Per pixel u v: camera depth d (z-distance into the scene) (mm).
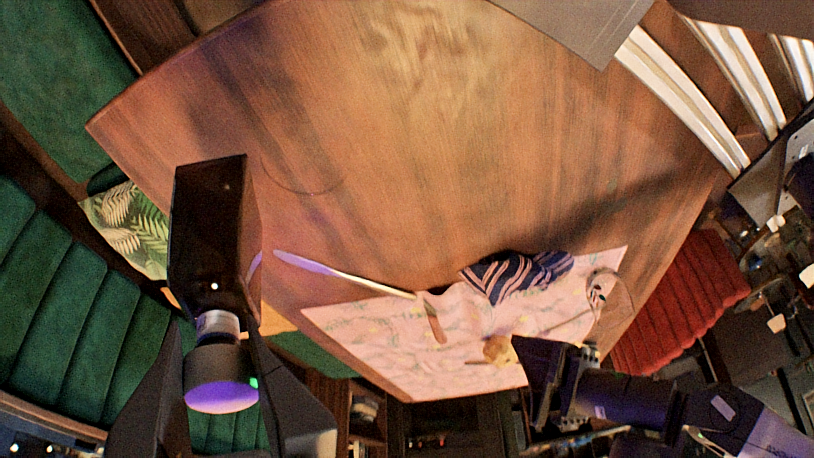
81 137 524
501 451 2133
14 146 549
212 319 159
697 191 337
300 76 233
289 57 220
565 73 234
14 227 511
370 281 455
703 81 222
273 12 192
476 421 2559
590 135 281
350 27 207
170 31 635
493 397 2414
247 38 204
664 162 303
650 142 283
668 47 204
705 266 1130
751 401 180
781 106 898
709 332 2300
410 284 472
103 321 750
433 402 2771
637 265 468
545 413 317
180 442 107
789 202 286
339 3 192
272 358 134
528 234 394
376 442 2037
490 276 436
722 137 236
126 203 588
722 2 51
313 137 278
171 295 945
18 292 499
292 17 197
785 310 2871
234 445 1140
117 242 653
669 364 2289
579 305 547
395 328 586
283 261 419
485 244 406
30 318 523
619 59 192
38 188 633
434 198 342
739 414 180
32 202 572
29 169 603
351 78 238
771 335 1948
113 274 827
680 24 186
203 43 201
